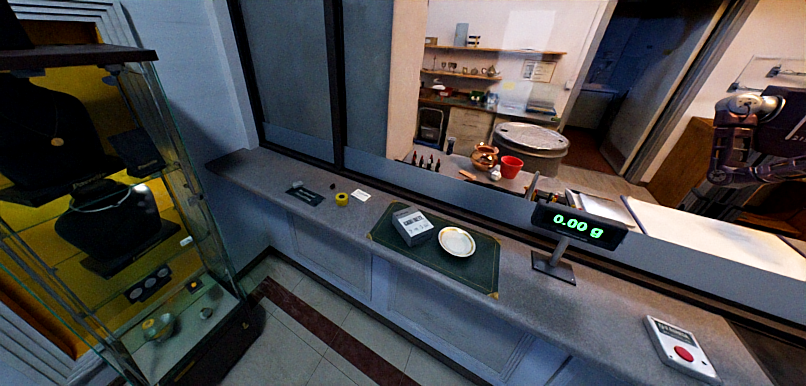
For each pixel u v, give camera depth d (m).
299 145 1.372
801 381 0.533
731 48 2.200
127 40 0.902
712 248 0.852
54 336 0.978
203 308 1.134
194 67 1.143
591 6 2.539
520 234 0.863
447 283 0.713
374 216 0.959
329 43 0.940
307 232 1.497
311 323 1.457
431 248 0.822
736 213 1.218
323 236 1.418
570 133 4.485
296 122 1.342
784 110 0.940
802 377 0.539
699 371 0.518
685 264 0.686
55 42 0.820
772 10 2.021
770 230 2.300
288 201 1.027
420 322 1.268
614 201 1.015
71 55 0.536
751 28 2.106
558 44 2.793
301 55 1.128
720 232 0.925
